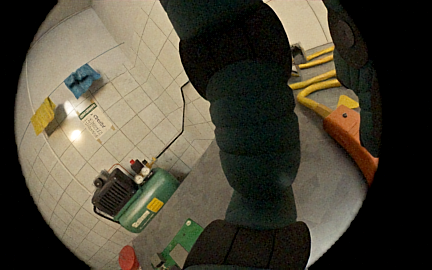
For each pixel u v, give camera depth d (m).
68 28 0.438
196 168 0.166
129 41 0.708
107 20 0.639
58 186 0.369
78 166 0.550
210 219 0.084
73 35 0.510
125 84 0.876
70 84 0.474
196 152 1.230
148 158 0.921
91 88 0.688
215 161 0.153
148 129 0.961
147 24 0.505
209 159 0.165
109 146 0.742
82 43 0.600
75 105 0.595
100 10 0.565
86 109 0.655
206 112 0.782
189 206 0.111
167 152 1.036
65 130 0.522
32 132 0.260
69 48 0.512
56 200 0.296
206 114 0.798
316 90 0.112
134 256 0.371
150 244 0.080
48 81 0.399
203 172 0.149
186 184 0.148
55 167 0.400
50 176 0.336
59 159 0.439
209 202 0.103
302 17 0.166
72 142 0.552
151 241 0.084
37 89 0.305
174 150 1.081
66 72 0.528
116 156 0.763
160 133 1.023
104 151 0.711
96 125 0.698
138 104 0.933
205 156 0.178
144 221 0.479
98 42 0.709
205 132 0.986
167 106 1.077
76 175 0.520
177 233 0.083
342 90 0.072
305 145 0.081
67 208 0.352
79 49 0.589
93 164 0.635
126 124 0.851
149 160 0.923
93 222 0.473
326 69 0.118
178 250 0.063
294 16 0.182
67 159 0.497
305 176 0.061
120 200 0.456
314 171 0.058
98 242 0.394
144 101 0.969
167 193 0.604
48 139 0.396
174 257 0.056
